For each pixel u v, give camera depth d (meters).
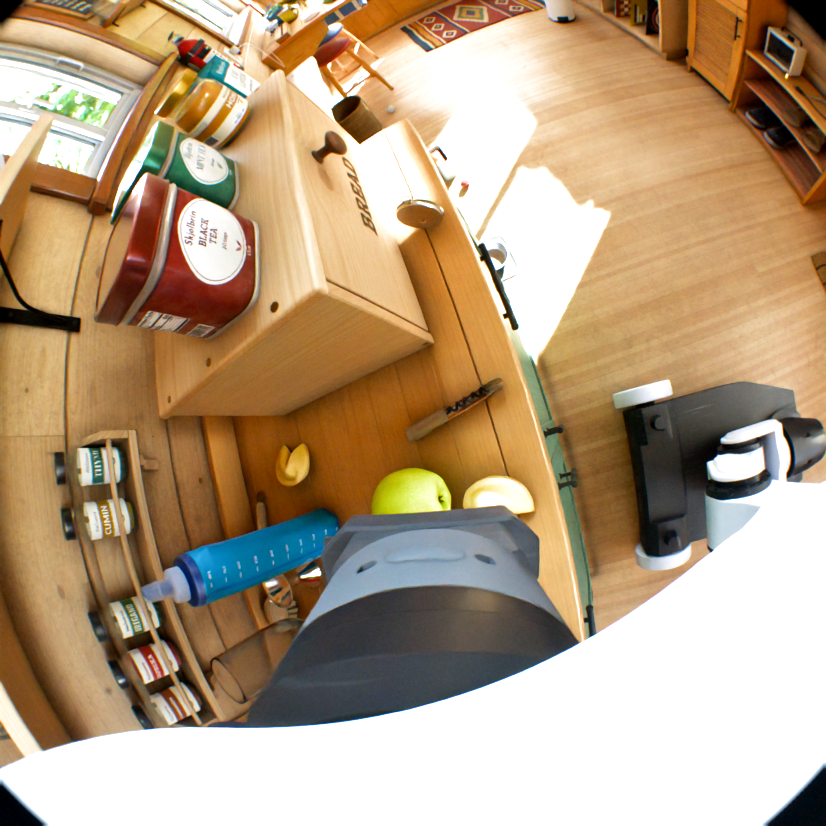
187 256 0.160
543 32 1.018
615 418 1.003
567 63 0.991
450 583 0.069
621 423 0.993
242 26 0.827
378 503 0.299
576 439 1.067
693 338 0.864
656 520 0.768
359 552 0.107
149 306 0.166
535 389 0.791
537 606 0.065
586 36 0.903
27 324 0.241
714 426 0.709
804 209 0.510
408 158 0.378
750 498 0.331
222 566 0.253
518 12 1.060
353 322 0.250
